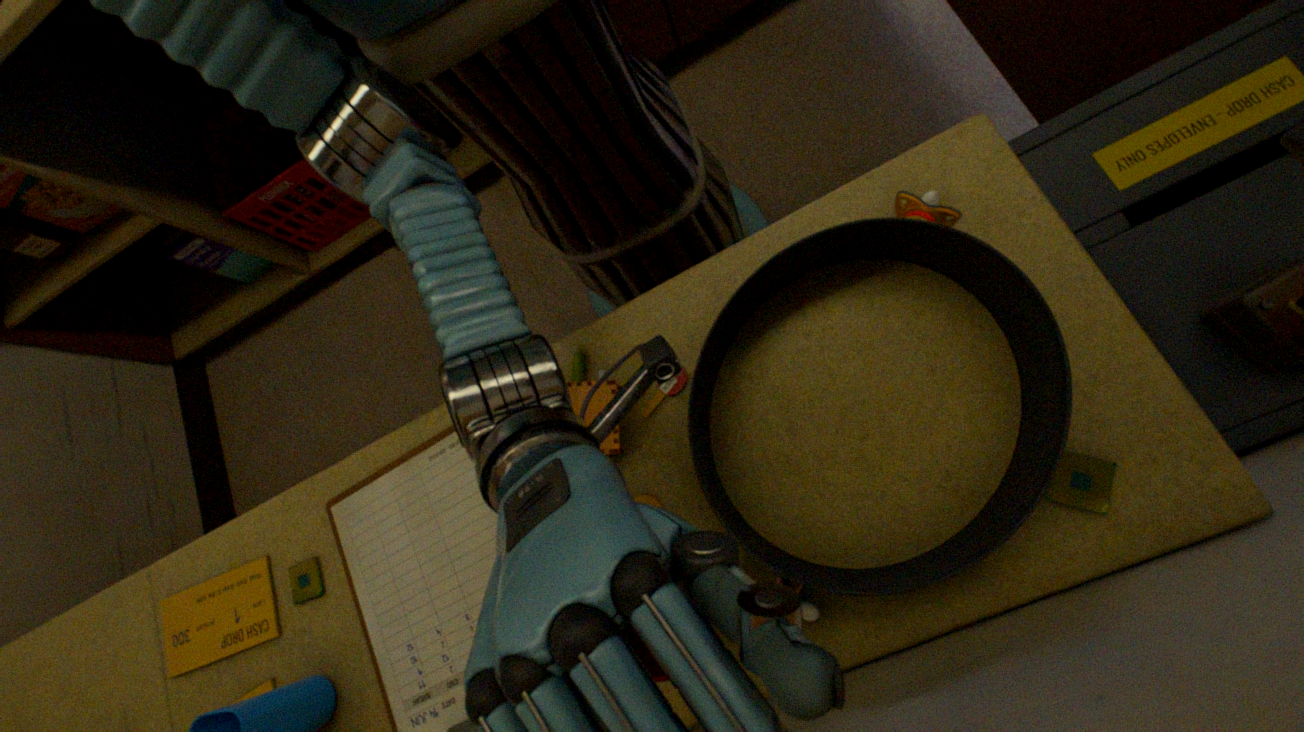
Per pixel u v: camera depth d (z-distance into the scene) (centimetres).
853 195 47.4
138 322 175.0
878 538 42.8
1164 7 79.7
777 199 142.8
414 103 43.5
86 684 63.9
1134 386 39.6
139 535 152.3
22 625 123.6
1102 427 39.7
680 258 89.7
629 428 49.9
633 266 88.3
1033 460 37.3
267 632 57.2
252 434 181.4
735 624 15.2
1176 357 52.3
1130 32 86.6
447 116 53.8
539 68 50.2
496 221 166.6
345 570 55.8
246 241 150.2
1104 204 56.0
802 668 12.5
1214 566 34.5
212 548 61.7
